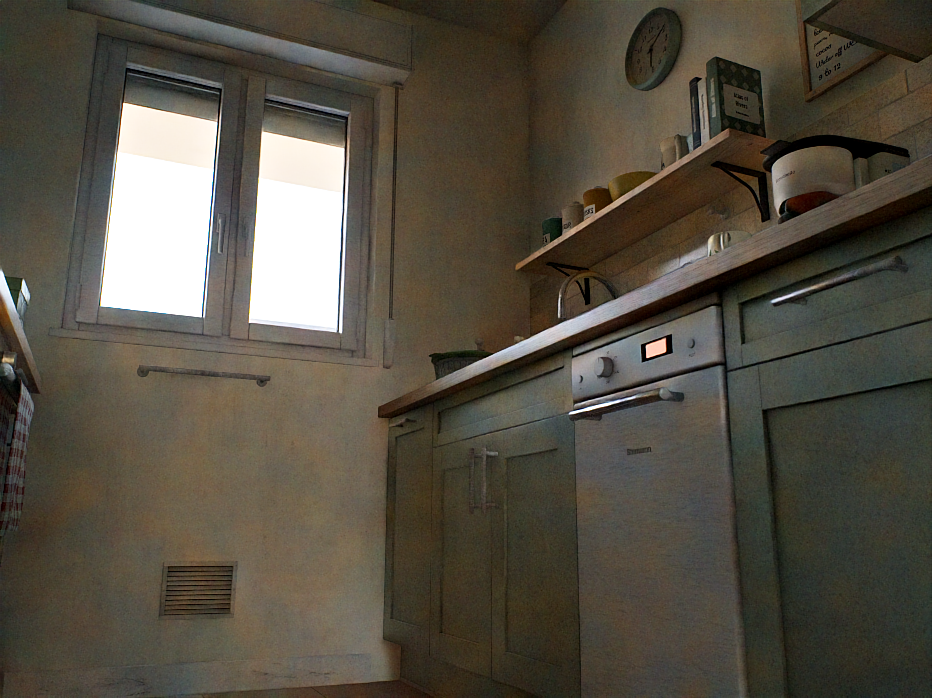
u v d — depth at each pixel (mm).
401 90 3103
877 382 1026
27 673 2213
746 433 1227
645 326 1483
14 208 2450
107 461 2414
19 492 1491
